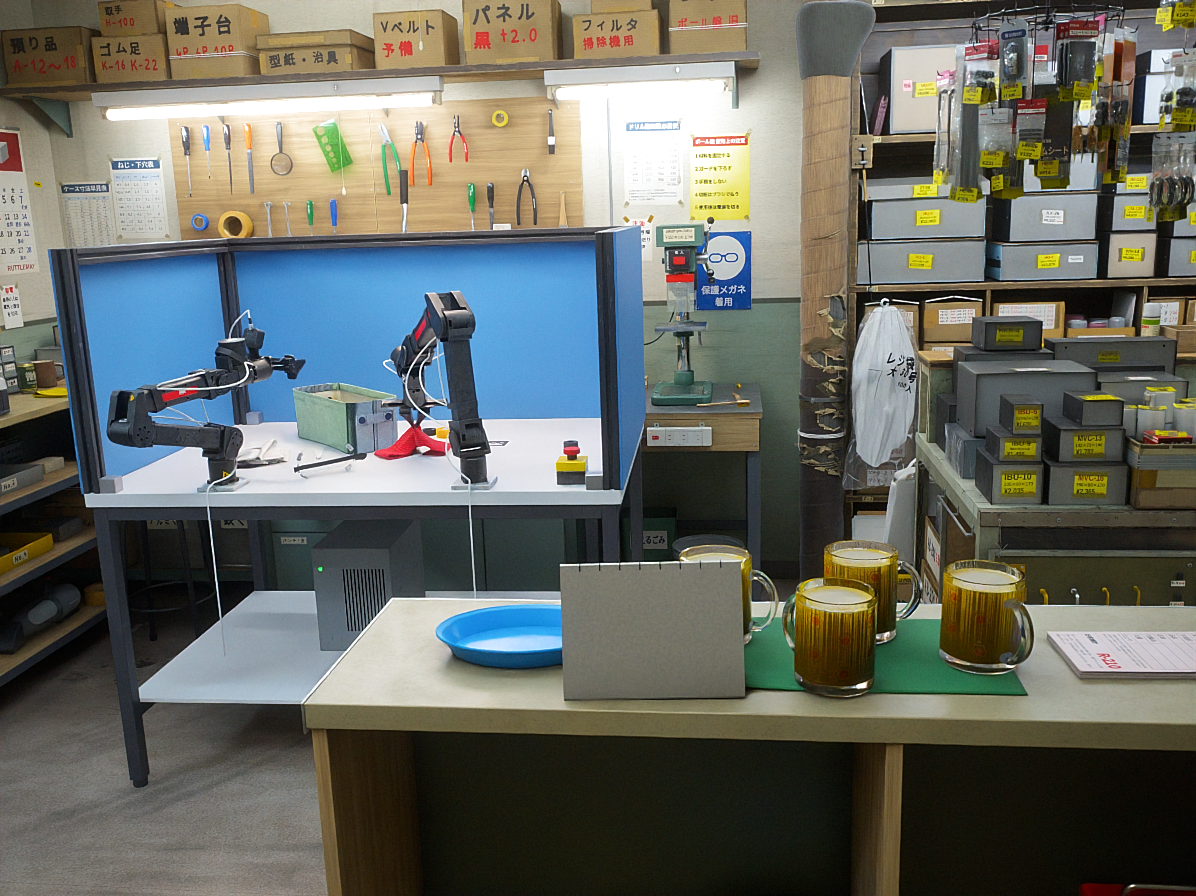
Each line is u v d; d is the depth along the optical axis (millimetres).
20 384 3600
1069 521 2270
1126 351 2724
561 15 3753
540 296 3254
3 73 3832
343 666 1176
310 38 3645
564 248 3217
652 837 1381
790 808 1350
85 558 3974
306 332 3348
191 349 3120
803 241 3437
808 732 1032
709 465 4067
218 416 3286
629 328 2686
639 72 3537
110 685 3370
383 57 3649
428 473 2671
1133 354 2724
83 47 3751
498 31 3571
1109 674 1083
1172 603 2273
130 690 2692
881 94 3594
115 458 2717
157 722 3109
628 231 2688
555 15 3609
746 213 3852
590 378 3294
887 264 3522
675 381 3800
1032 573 2294
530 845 1404
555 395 3316
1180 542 2261
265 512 2554
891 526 3169
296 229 4030
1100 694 1051
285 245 3255
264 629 3167
